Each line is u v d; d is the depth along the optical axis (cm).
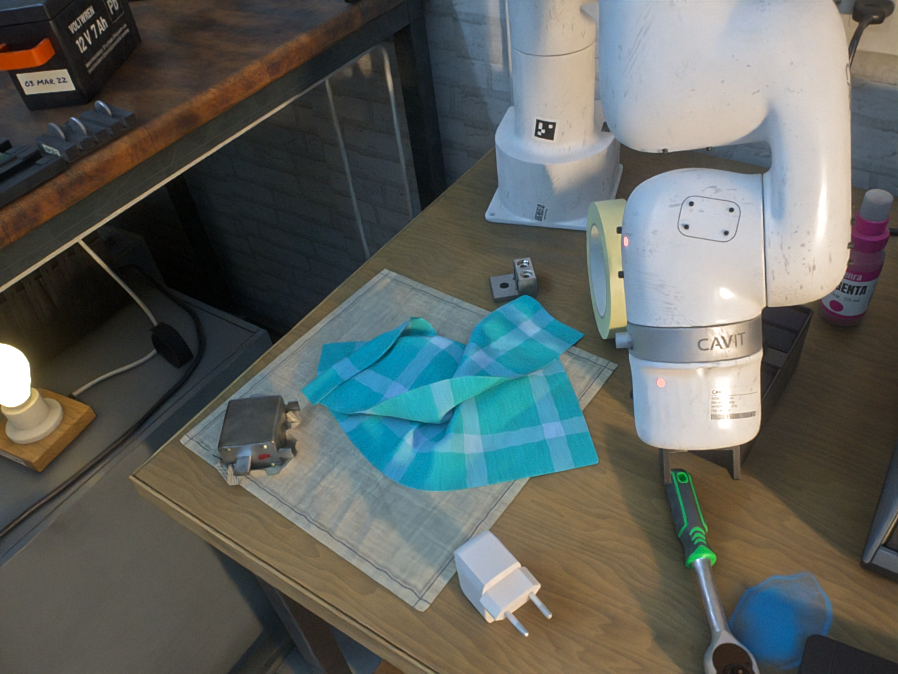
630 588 47.5
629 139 40.7
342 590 49.6
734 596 46.4
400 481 55.4
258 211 148.5
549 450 56.0
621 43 38.0
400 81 97.6
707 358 40.6
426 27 96.6
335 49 81.5
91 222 63.7
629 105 38.9
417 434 57.9
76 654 84.6
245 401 59.2
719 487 52.3
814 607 45.3
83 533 80.0
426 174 106.0
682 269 40.1
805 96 35.2
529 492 53.7
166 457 59.8
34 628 78.4
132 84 71.0
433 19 95.1
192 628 101.0
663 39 36.6
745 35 35.2
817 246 37.6
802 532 49.0
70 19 66.0
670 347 41.2
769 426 55.6
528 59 67.6
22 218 57.0
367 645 48.9
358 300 71.6
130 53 76.7
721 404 42.3
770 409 55.0
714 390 42.1
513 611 44.1
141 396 88.3
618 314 57.7
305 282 155.7
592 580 48.2
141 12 87.0
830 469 52.3
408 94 98.2
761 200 38.7
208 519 55.0
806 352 60.6
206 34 78.8
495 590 43.9
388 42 101.8
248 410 58.4
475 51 94.6
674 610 46.2
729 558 48.3
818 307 64.3
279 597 71.3
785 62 34.9
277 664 122.8
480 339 62.9
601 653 44.7
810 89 35.1
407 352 62.8
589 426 57.5
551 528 51.4
